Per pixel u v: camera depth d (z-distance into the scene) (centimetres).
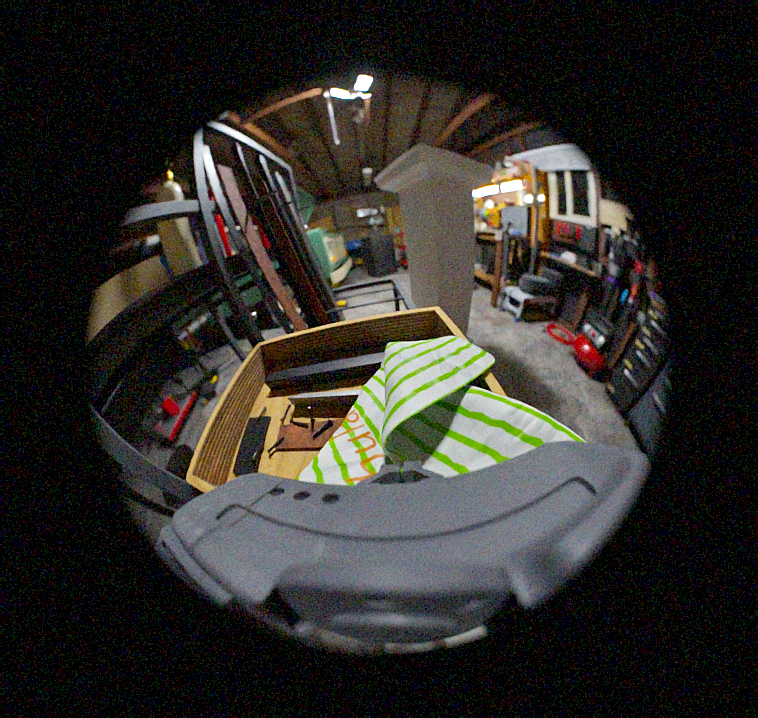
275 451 18.2
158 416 90.1
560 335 109.6
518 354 104.6
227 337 79.2
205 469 11.5
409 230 74.9
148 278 7.3
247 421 22.4
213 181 9.2
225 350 214.5
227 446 16.7
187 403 102.3
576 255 72.9
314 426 20.2
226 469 14.9
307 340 29.4
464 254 70.7
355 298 245.8
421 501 5.0
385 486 6.7
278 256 33.6
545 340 109.3
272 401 25.3
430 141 148.2
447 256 68.8
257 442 18.7
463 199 50.8
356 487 6.8
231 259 24.9
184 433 90.5
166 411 84.8
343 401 22.0
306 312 45.4
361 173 265.6
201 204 9.6
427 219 58.9
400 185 54.9
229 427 18.2
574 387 68.2
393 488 6.4
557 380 77.6
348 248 442.5
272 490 5.8
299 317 41.3
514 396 80.6
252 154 93.7
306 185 275.6
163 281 10.6
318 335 28.9
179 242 11.8
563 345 99.1
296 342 29.5
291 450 18.3
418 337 30.4
